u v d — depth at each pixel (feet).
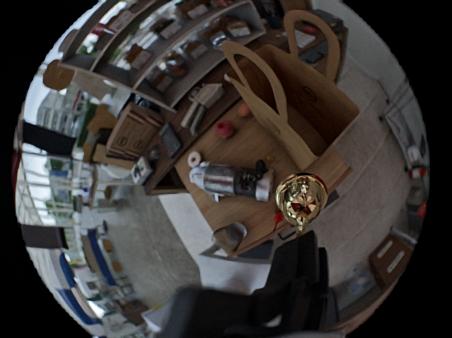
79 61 0.491
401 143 1.188
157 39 1.287
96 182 4.531
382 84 1.417
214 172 1.083
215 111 1.660
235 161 1.587
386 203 1.776
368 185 2.274
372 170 2.221
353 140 2.591
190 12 0.825
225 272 1.869
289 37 0.430
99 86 1.057
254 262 1.726
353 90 2.424
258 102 0.766
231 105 1.594
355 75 2.245
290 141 0.823
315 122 1.078
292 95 1.090
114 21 0.366
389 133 1.736
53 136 1.587
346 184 2.675
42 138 1.181
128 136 1.832
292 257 0.191
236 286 1.653
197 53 1.647
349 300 1.494
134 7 0.415
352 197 2.541
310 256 0.179
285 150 1.297
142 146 2.188
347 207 2.591
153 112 1.943
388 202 1.724
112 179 6.436
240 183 0.998
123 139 1.807
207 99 1.569
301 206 0.355
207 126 1.698
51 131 1.432
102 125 2.479
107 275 6.129
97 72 0.750
